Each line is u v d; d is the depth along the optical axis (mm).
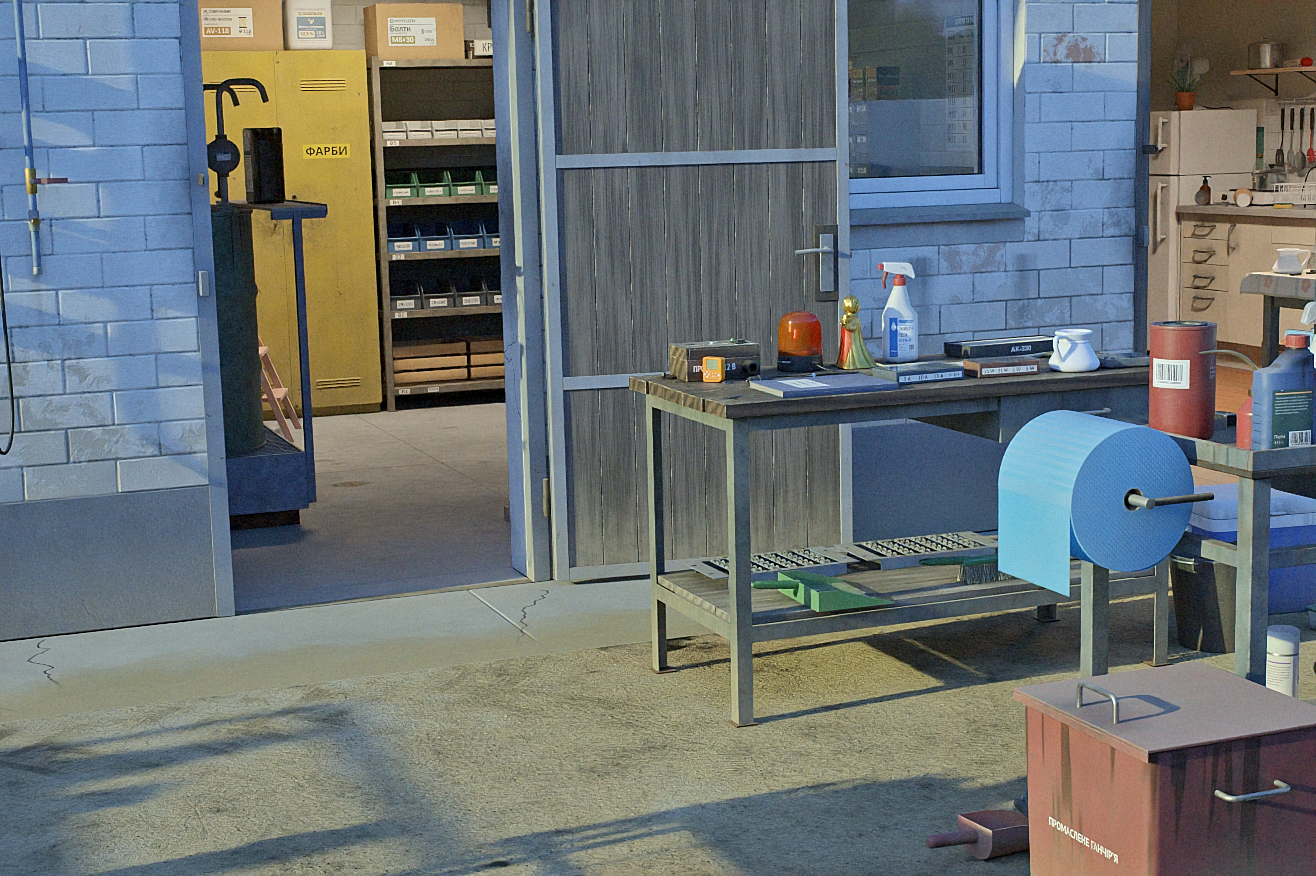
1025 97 6650
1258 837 3014
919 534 6726
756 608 4723
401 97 10444
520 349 6158
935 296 6626
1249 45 11205
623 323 6076
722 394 4671
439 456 8731
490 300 10330
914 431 6664
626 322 6078
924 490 6710
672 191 6052
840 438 6295
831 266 6199
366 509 7522
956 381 4801
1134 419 4951
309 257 9922
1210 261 11149
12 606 5644
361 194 9977
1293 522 5546
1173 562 5227
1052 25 6650
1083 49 6707
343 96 9875
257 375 7239
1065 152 6739
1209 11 11891
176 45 5600
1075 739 3096
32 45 5458
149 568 5774
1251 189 11194
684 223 6075
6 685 5181
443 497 7732
